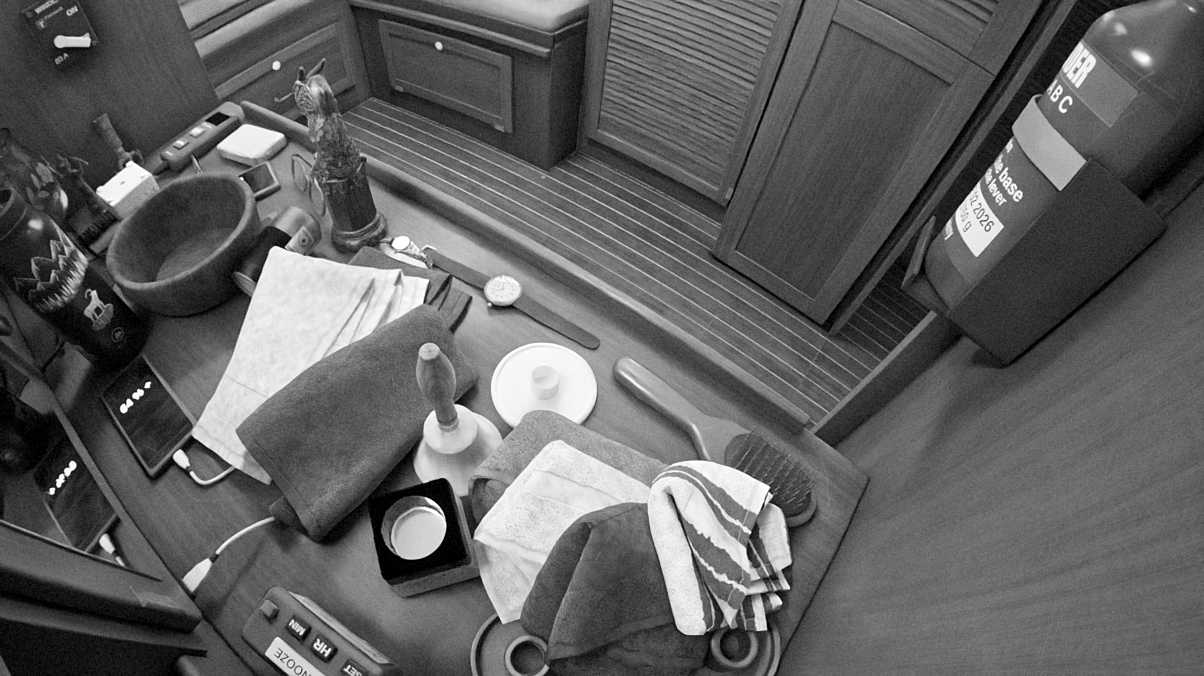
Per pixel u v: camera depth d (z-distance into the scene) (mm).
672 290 1569
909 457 404
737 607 324
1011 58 672
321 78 387
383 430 432
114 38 492
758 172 1276
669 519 345
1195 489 107
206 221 561
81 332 421
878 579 330
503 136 1765
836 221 1231
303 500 414
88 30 440
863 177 1084
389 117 1934
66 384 485
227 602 402
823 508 453
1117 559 133
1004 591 193
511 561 386
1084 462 179
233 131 668
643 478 434
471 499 416
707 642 362
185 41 585
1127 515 138
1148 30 116
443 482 378
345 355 430
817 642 358
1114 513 146
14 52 387
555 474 374
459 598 414
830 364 1484
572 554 348
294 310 460
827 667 318
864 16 786
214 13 1244
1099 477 164
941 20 686
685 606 332
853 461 556
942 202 1393
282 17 1418
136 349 493
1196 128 125
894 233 1180
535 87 1495
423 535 384
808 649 365
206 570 385
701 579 350
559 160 1801
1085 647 128
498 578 390
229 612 399
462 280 545
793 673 360
